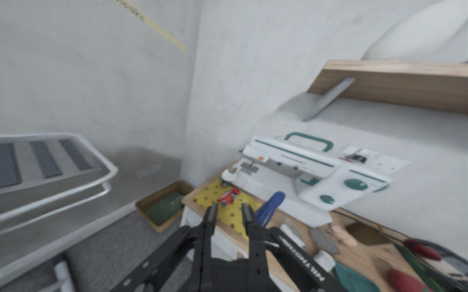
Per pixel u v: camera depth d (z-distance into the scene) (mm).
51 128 281
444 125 235
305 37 288
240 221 238
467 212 263
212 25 389
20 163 158
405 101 229
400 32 162
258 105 413
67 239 477
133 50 314
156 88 418
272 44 327
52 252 457
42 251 428
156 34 333
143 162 573
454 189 260
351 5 237
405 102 233
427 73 143
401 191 306
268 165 487
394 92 205
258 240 79
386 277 205
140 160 551
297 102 349
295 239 218
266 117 414
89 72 277
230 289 52
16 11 184
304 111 349
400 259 247
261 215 212
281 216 281
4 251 347
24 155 172
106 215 582
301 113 355
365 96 253
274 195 242
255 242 74
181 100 536
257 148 290
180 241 79
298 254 69
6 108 223
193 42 427
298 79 327
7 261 367
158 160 651
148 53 343
